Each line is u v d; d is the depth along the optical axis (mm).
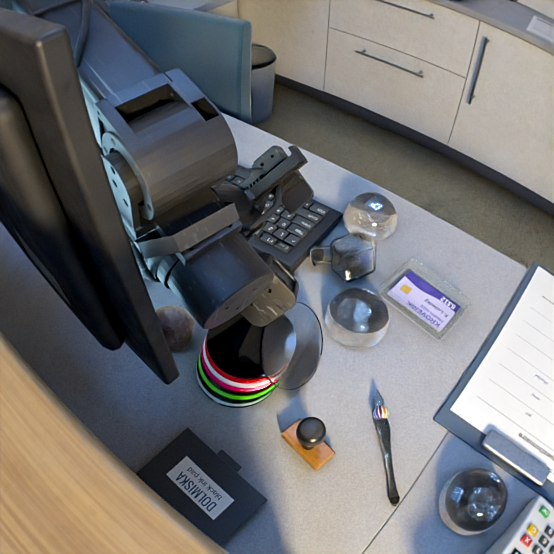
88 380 546
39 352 567
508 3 1449
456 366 554
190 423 516
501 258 656
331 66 1926
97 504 135
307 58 1975
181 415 522
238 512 442
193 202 307
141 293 303
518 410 511
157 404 529
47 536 127
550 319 587
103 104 250
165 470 468
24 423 151
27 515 131
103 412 522
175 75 268
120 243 261
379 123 2053
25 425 151
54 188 261
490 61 1431
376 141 1992
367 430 510
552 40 1242
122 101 254
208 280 300
